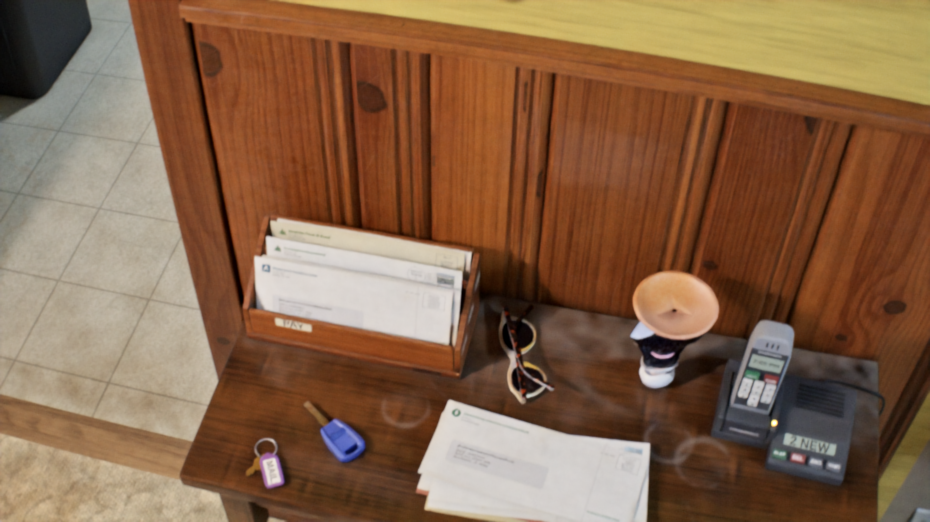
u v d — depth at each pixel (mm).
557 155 1276
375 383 1375
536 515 1247
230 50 1266
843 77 1124
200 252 1548
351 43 1222
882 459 1562
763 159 1210
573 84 1196
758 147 1200
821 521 1248
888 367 1412
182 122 1366
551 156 1282
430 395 1364
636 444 1306
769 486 1280
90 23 3066
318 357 1399
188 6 1214
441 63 1214
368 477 1288
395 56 1226
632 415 1347
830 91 1129
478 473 1272
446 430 1309
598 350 1410
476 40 1172
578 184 1301
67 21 2929
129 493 2128
